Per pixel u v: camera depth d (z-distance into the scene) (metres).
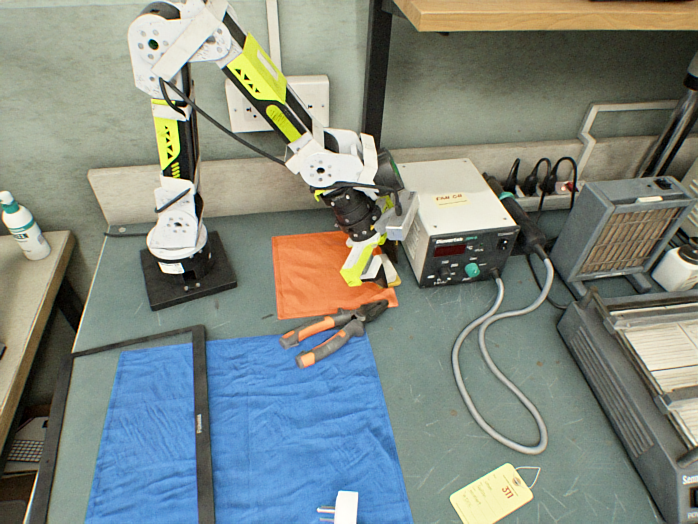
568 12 0.416
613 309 0.663
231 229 0.874
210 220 0.890
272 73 0.556
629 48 0.826
